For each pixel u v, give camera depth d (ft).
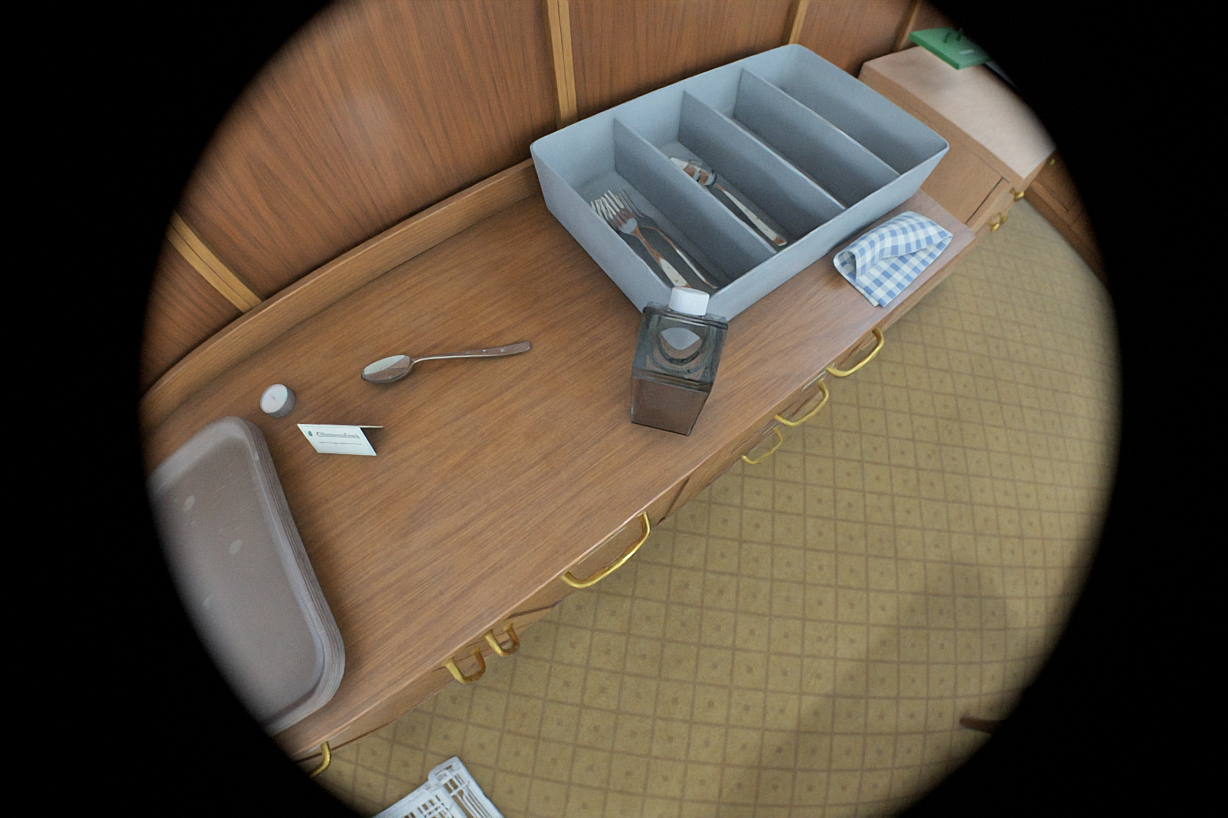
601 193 2.051
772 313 1.795
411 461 1.513
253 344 1.654
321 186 1.495
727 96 2.193
